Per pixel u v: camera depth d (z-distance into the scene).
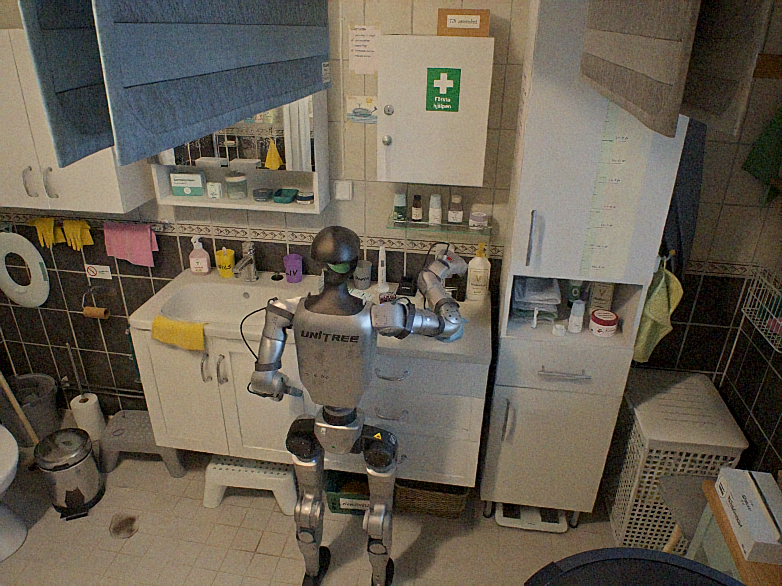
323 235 1.296
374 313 1.373
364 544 2.069
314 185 1.855
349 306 1.357
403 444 1.911
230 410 1.957
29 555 1.972
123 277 2.324
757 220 1.822
